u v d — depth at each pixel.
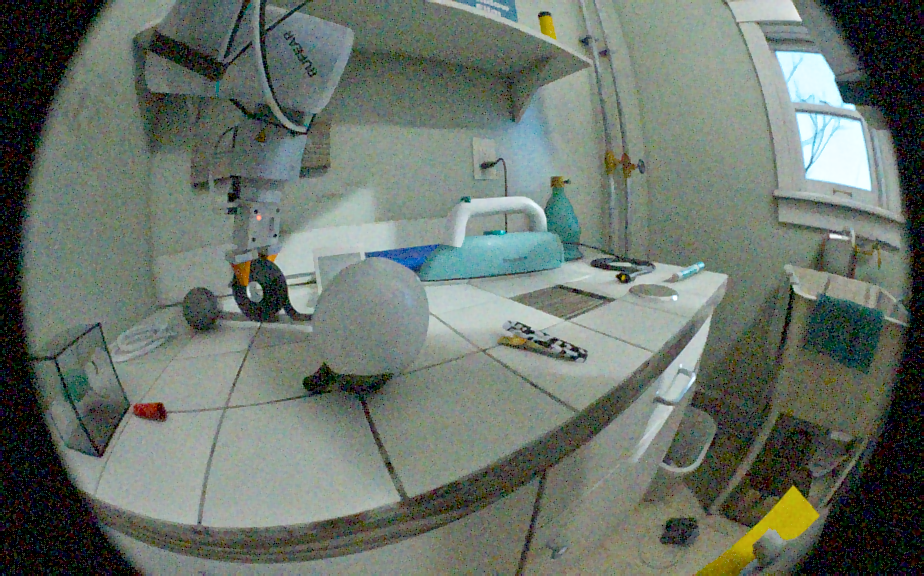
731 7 0.409
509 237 0.504
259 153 0.239
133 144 0.215
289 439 0.124
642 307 0.307
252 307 0.307
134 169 0.238
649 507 0.623
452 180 0.678
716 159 0.838
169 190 0.343
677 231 1.094
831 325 0.210
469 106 0.667
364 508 0.088
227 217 0.433
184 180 0.361
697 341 0.385
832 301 0.212
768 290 0.694
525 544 0.226
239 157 0.233
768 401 0.637
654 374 0.209
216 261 0.417
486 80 0.678
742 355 0.806
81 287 0.100
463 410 0.162
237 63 0.134
